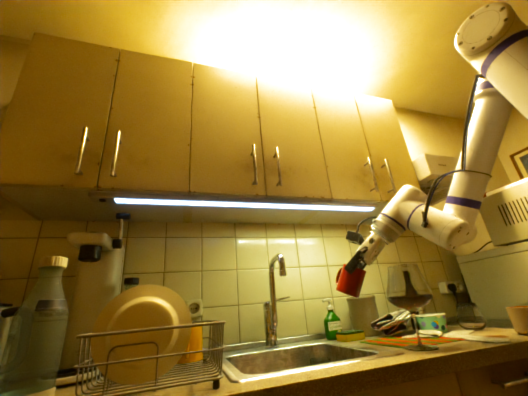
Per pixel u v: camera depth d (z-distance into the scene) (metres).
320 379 0.537
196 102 1.057
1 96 1.165
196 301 1.045
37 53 0.933
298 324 1.172
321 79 1.693
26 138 0.816
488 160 0.850
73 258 1.012
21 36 1.289
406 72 1.697
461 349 0.689
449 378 0.666
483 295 1.356
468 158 0.874
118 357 0.509
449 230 0.763
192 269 1.126
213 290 1.120
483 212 1.402
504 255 1.275
